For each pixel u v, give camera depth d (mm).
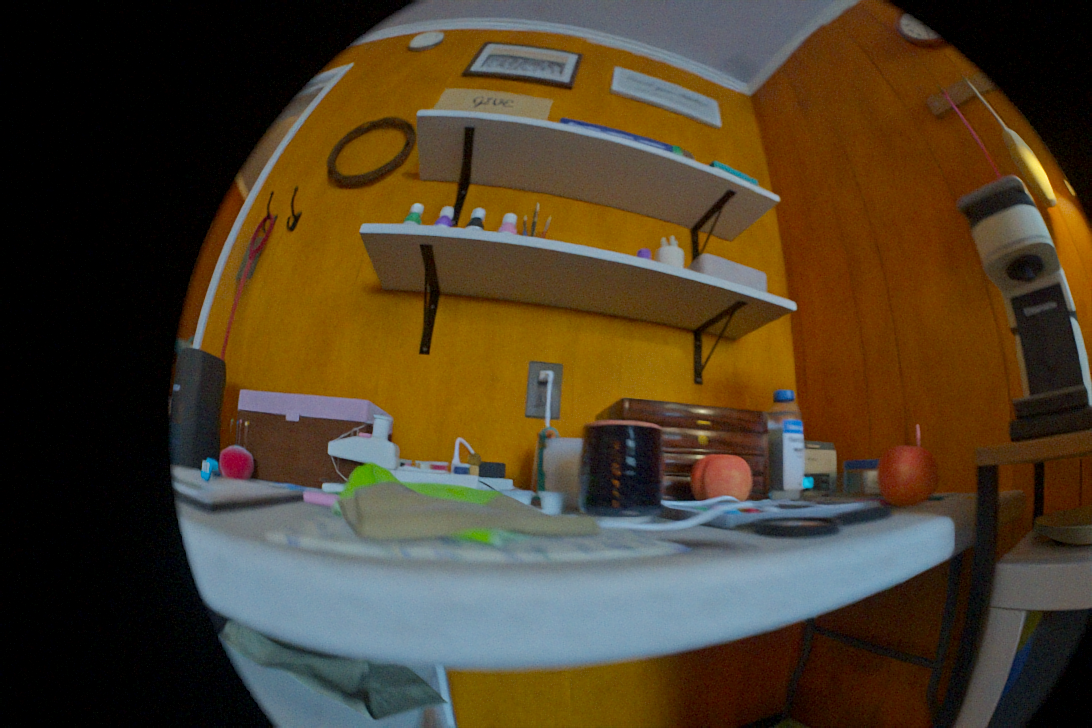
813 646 855
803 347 1016
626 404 562
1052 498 378
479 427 699
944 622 509
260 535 106
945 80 432
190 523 68
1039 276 269
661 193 818
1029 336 301
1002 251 262
